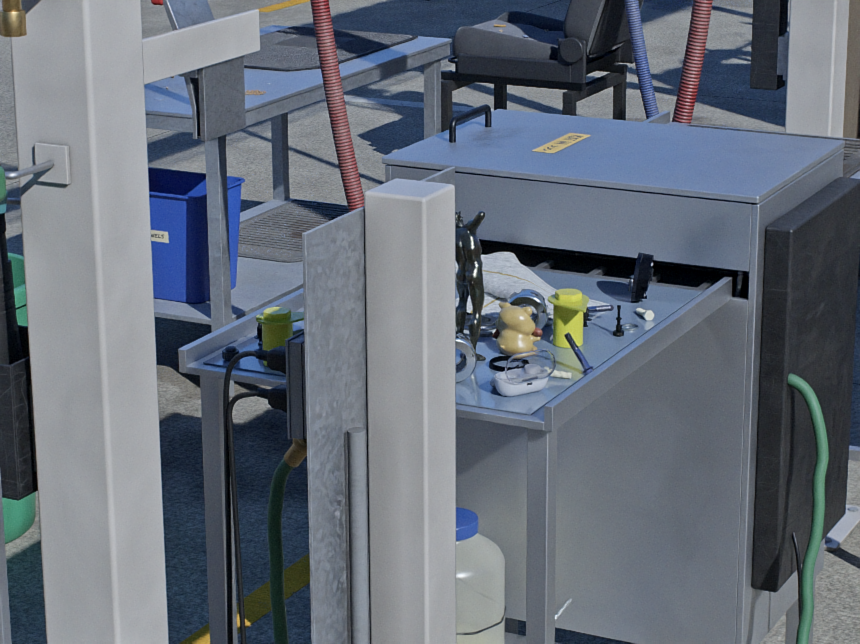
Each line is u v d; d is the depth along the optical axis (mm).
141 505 2411
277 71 6119
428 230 2496
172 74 2489
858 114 5144
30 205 2303
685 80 4725
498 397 2894
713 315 3405
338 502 2555
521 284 3314
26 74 2261
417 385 2546
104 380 2320
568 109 7935
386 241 2515
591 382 2903
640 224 3421
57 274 2310
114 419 2343
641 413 3506
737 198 3332
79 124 2247
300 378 2513
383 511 2613
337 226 2470
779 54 4627
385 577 2637
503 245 4028
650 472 3526
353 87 6129
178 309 5812
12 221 7629
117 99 2274
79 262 2293
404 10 12187
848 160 4235
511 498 3657
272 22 11809
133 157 2313
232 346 3053
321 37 4965
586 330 3181
